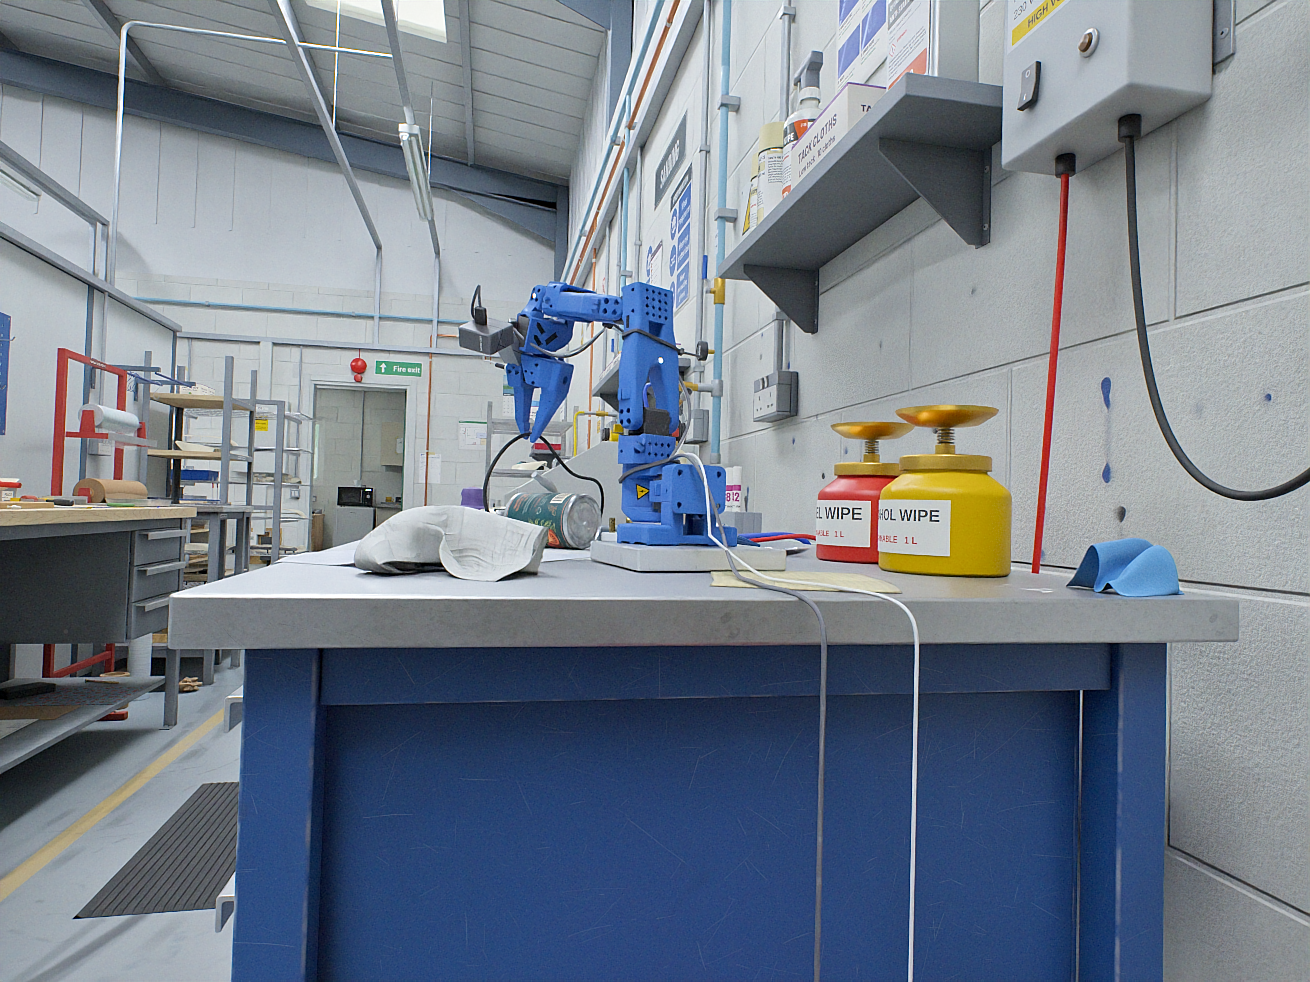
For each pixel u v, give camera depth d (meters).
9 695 2.924
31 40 7.305
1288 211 0.608
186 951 1.705
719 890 0.561
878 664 0.554
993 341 0.962
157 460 4.843
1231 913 0.635
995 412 0.737
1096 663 0.588
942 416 0.731
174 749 3.053
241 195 7.876
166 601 3.146
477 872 0.529
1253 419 0.631
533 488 1.932
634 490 0.791
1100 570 0.589
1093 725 0.607
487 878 0.530
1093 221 0.807
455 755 0.527
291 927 0.468
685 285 2.516
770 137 1.399
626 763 0.550
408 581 0.532
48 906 1.874
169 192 7.747
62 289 3.716
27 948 1.700
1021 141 0.786
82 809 2.452
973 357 1.001
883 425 0.867
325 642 0.447
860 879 0.582
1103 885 0.593
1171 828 0.693
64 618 2.869
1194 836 0.670
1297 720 0.589
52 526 2.380
